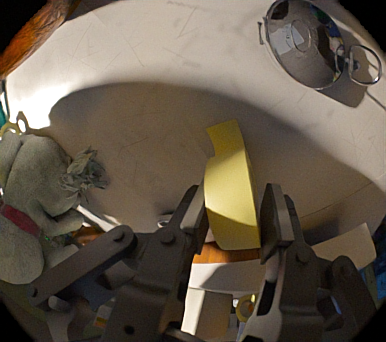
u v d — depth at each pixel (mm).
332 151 63
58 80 64
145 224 200
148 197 144
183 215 58
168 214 144
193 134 85
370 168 54
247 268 132
